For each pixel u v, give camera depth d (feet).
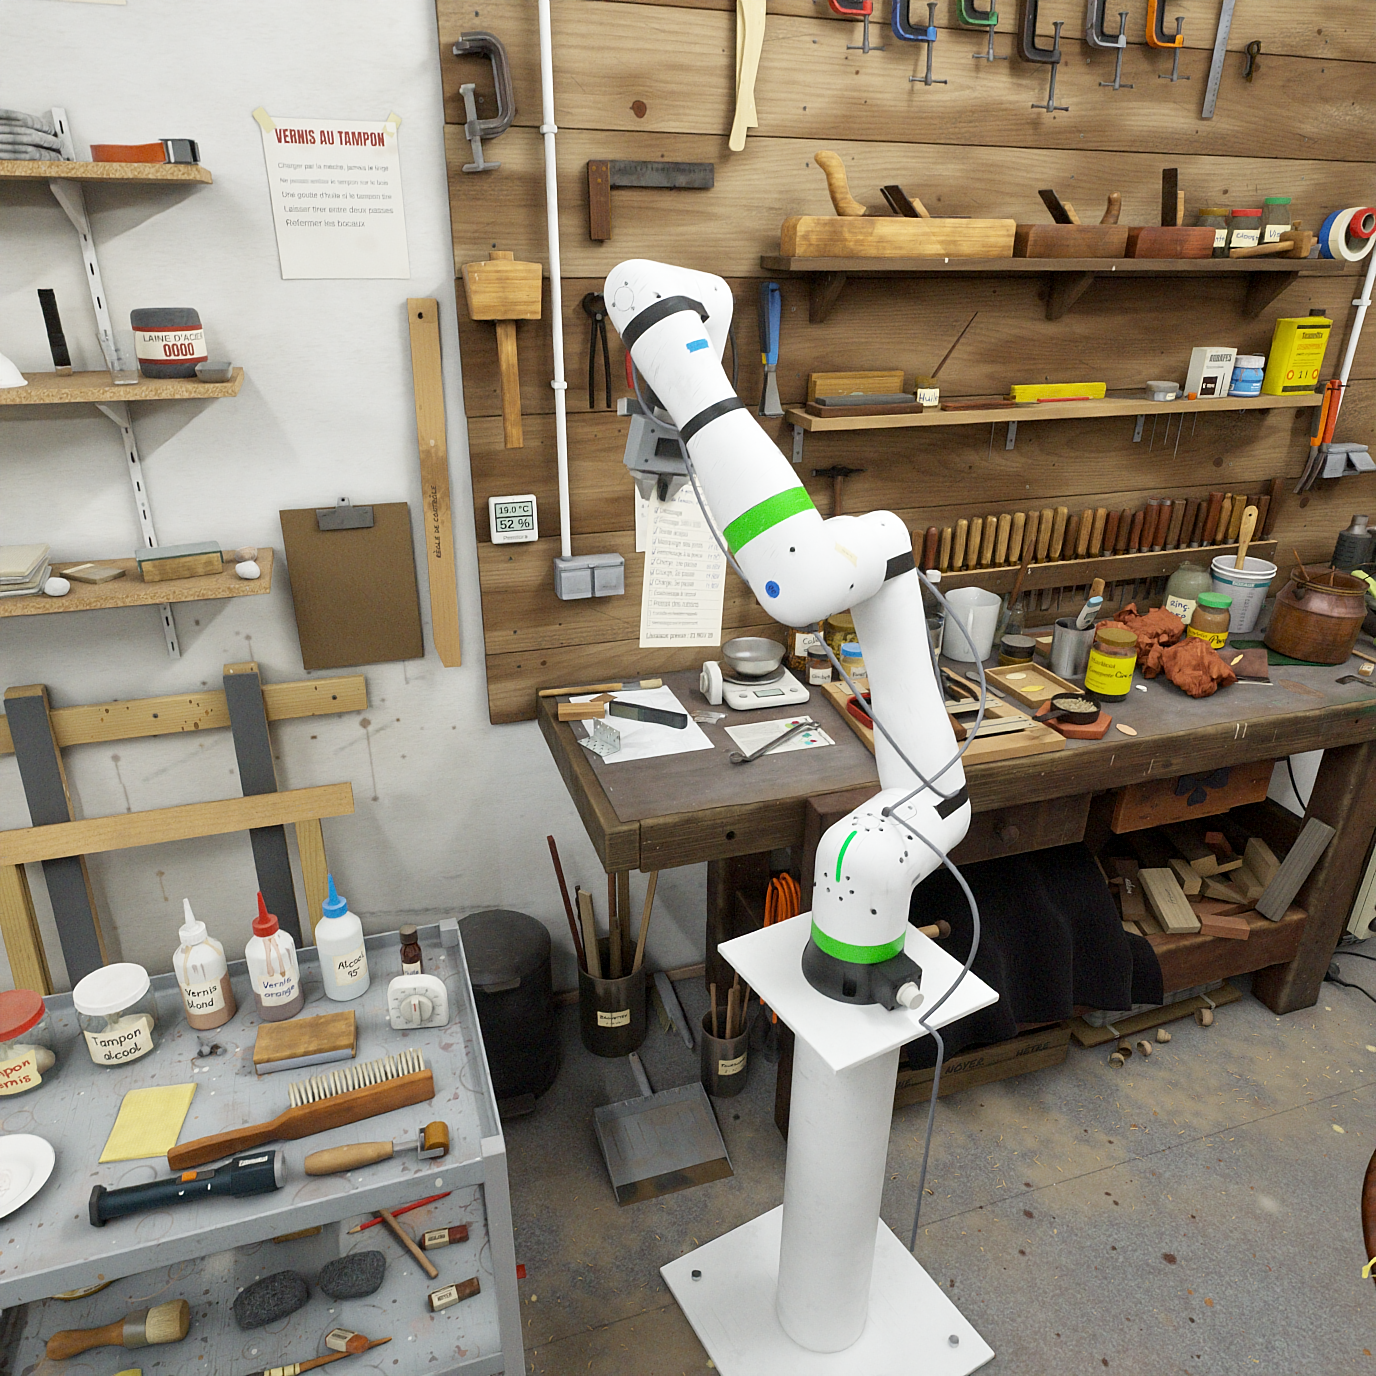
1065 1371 5.717
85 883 6.384
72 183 5.087
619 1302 6.053
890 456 7.291
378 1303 4.481
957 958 6.970
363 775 7.039
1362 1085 7.669
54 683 6.160
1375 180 7.682
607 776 5.927
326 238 5.687
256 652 6.473
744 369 6.690
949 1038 6.957
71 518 5.838
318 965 4.847
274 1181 3.661
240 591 5.561
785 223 6.154
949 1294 6.123
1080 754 6.333
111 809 6.573
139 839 6.232
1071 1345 5.851
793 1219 5.480
